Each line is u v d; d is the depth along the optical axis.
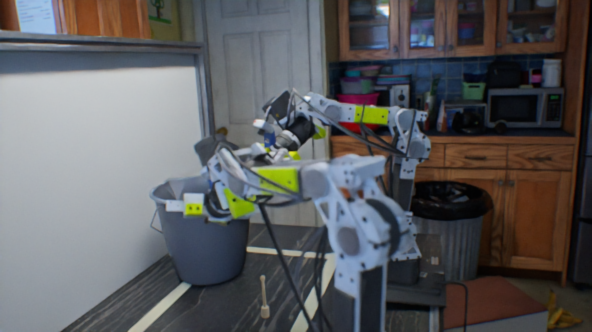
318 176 0.564
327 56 2.712
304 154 2.838
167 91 1.506
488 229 2.666
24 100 0.975
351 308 0.570
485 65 3.005
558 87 2.644
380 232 0.527
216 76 2.901
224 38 2.838
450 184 2.596
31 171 0.996
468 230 2.270
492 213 2.633
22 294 0.977
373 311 0.601
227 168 0.675
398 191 1.119
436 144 2.640
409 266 1.151
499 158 2.552
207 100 1.692
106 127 1.227
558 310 2.213
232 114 2.936
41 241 1.025
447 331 1.739
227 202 0.758
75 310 1.127
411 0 2.790
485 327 1.774
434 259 1.345
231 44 2.826
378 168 0.562
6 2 1.652
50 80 1.041
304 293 1.216
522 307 1.852
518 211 2.593
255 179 0.679
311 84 2.724
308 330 1.045
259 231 1.690
